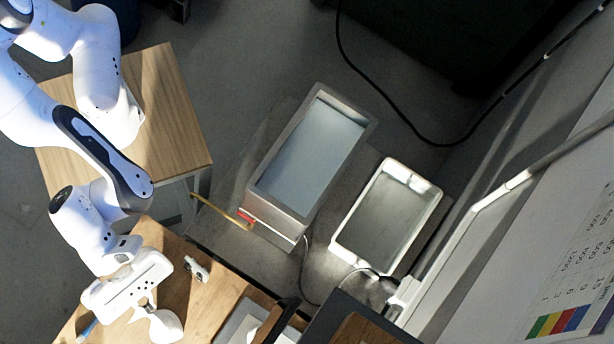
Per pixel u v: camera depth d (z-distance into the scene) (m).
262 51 2.672
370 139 2.629
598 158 0.988
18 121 1.133
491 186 1.537
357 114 1.527
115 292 1.312
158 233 1.721
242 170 1.790
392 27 2.549
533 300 0.871
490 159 1.750
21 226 2.597
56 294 2.567
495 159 1.689
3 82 1.096
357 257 1.670
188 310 1.698
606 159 0.955
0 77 1.093
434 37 2.460
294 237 1.605
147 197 1.225
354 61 2.665
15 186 2.616
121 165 1.197
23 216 2.602
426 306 1.395
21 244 2.590
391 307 1.736
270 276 1.757
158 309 1.699
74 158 1.737
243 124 2.638
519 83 2.086
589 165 1.006
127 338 1.691
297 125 1.561
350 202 1.778
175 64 1.764
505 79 2.434
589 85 1.295
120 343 1.689
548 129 1.377
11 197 2.611
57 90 1.758
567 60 1.632
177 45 2.677
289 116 1.806
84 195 1.237
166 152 1.738
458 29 2.354
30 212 2.604
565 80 1.515
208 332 1.691
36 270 2.578
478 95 2.646
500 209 1.331
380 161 1.790
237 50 2.673
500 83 2.492
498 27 2.237
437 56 2.540
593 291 0.729
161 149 1.739
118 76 1.391
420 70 2.659
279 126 1.803
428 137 2.628
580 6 1.938
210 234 1.771
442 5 2.300
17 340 2.548
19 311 2.560
